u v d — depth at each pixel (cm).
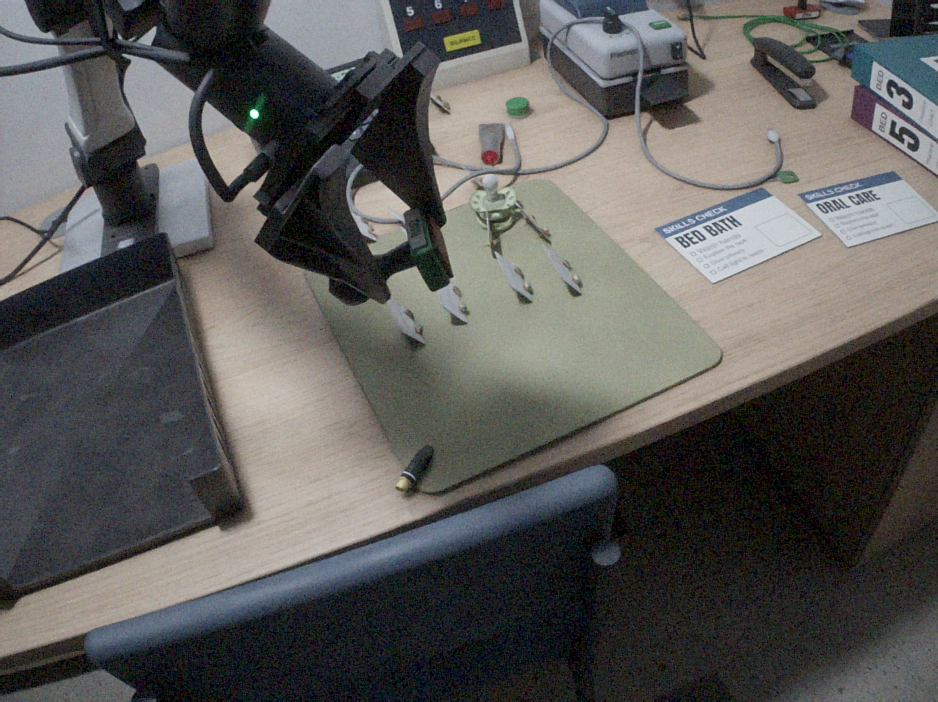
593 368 70.1
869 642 119.1
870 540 118.7
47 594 59.8
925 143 84.4
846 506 123.0
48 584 60.5
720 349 69.8
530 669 83.0
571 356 71.3
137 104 102.7
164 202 94.6
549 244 82.3
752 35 113.9
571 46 99.7
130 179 87.9
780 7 121.4
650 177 89.5
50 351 80.5
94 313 83.9
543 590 65.1
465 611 62.7
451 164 94.5
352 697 80.2
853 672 116.0
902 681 112.5
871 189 84.0
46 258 93.9
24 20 87.4
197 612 51.2
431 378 71.4
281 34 104.3
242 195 96.7
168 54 40.8
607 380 68.9
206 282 85.6
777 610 126.7
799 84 95.9
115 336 80.8
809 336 70.2
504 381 70.2
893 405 103.2
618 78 95.3
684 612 129.4
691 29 107.7
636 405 67.3
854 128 93.5
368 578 52.7
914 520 123.4
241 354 77.1
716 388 67.5
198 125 38.9
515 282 76.3
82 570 60.8
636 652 125.6
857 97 92.2
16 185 102.4
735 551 136.0
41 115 97.4
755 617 126.6
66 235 93.1
